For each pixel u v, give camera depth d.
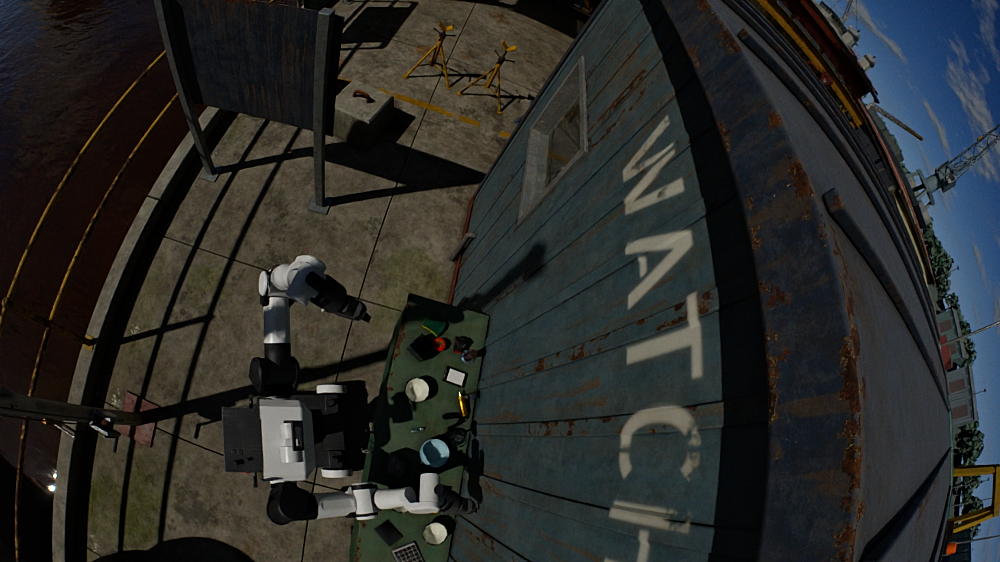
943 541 0.853
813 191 0.313
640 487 0.600
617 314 0.852
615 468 0.685
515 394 1.260
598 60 1.326
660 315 0.698
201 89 1.662
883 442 0.227
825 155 0.441
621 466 0.670
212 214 2.345
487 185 2.752
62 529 1.019
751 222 0.402
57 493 1.102
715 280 0.587
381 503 1.083
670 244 0.730
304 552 1.861
